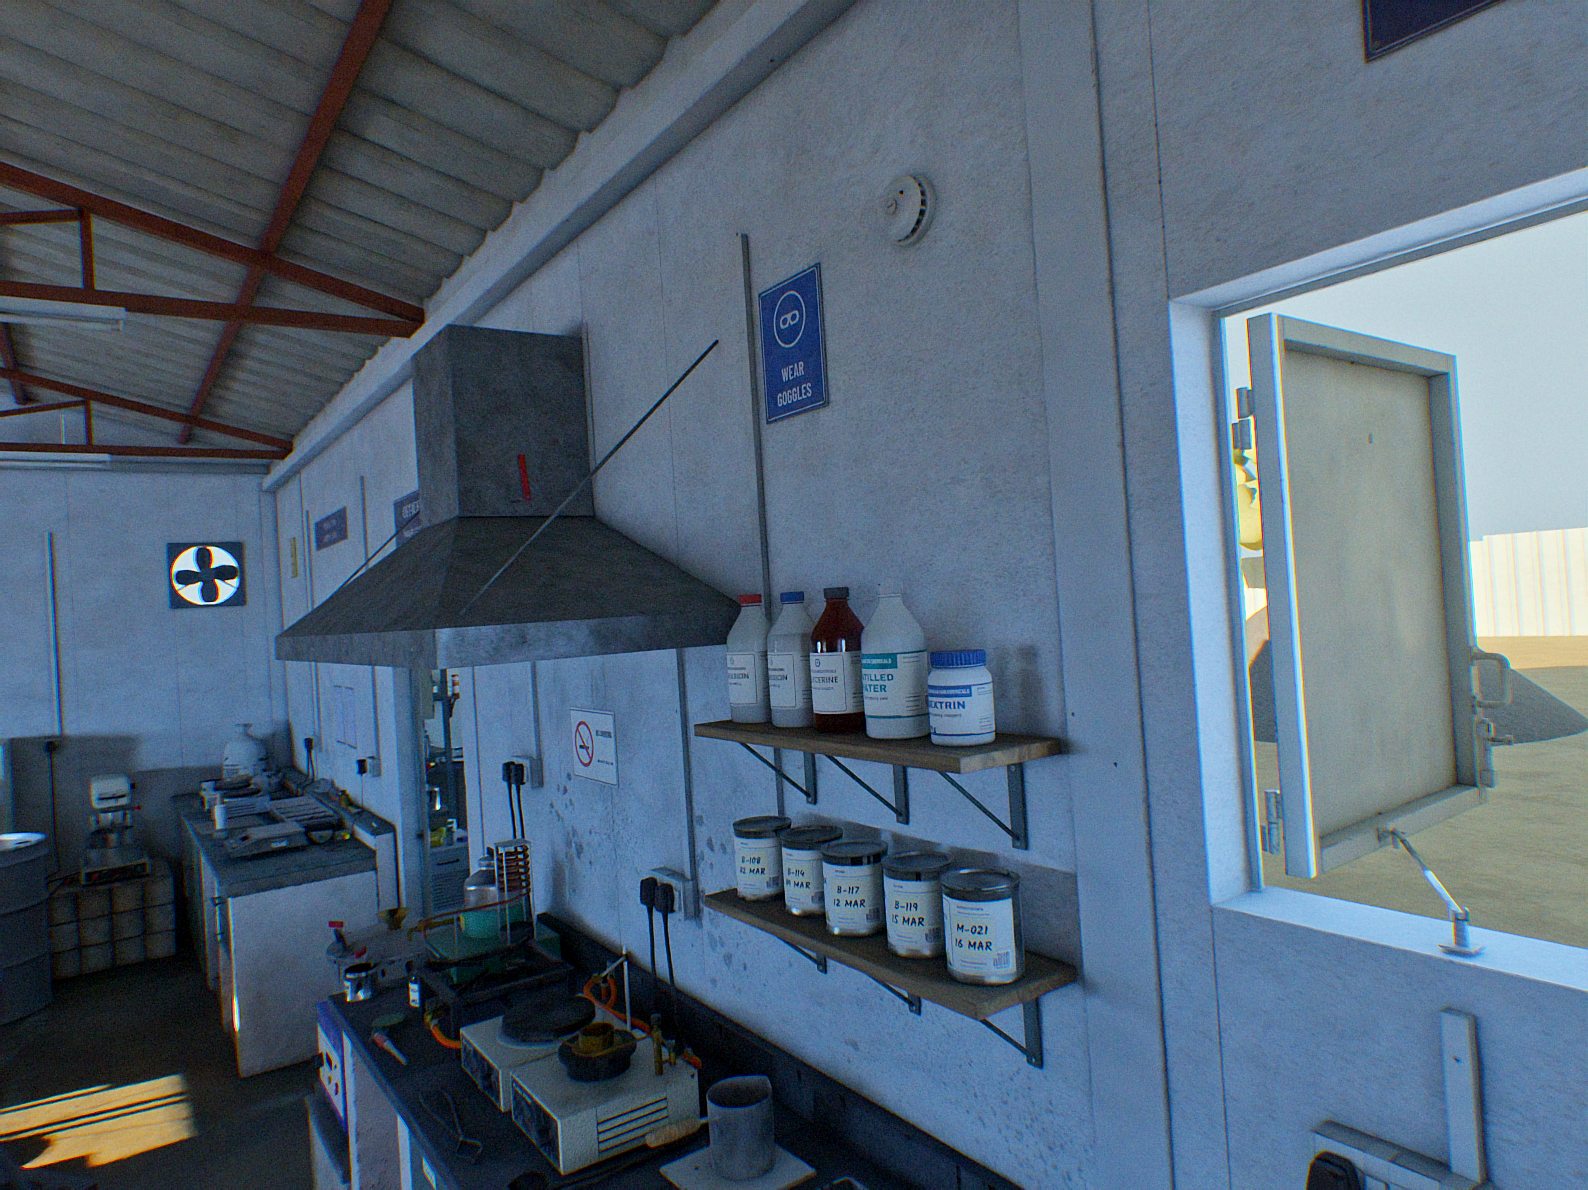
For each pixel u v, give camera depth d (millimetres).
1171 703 1279
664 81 2217
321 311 4170
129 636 6575
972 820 1580
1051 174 1387
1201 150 1211
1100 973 1379
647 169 2316
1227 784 1279
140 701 6592
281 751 7037
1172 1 1234
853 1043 1859
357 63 2370
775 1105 2006
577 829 2887
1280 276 1181
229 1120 3896
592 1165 1830
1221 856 1264
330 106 2563
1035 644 1458
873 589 1753
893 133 1658
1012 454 1478
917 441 1644
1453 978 1025
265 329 4497
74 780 6374
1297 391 1394
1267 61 1140
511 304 3132
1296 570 1306
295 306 4125
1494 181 964
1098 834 1372
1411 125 1022
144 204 3404
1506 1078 990
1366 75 1055
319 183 3070
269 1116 3908
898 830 1727
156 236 3639
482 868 2893
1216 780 1266
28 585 6289
